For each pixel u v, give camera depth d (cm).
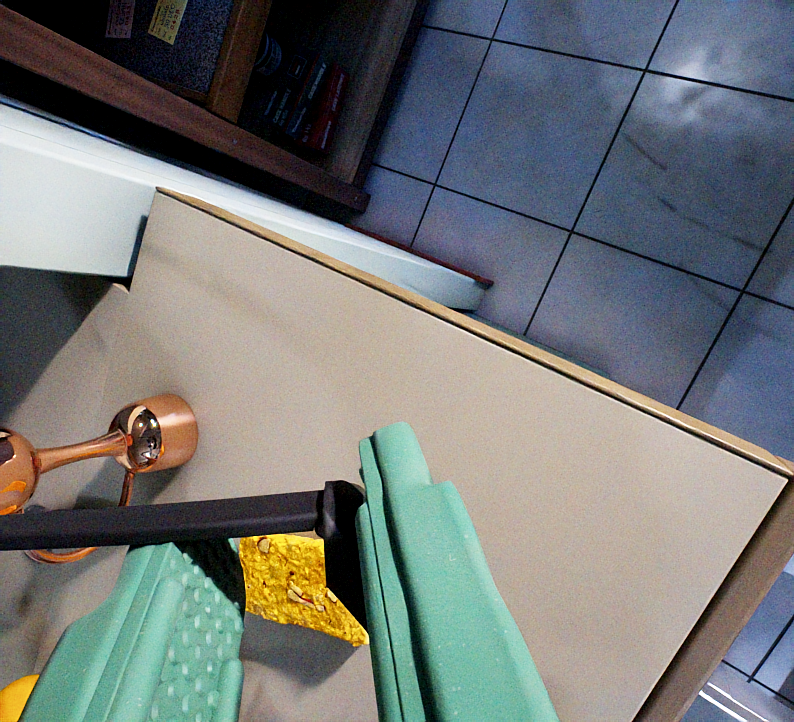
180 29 68.2
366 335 21.2
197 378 25.7
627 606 17.3
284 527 8.5
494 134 97.0
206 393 25.5
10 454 18.1
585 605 17.9
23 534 8.4
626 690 17.5
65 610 32.1
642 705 17.4
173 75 69.2
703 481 16.1
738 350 81.6
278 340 23.3
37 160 22.0
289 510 8.8
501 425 18.9
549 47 91.7
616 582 17.4
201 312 25.3
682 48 82.6
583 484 17.7
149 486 27.8
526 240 95.5
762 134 78.6
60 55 48.5
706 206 82.4
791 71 76.6
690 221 83.6
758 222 79.5
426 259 93.0
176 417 24.9
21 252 23.1
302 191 117.2
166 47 69.5
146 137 115.4
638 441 16.9
